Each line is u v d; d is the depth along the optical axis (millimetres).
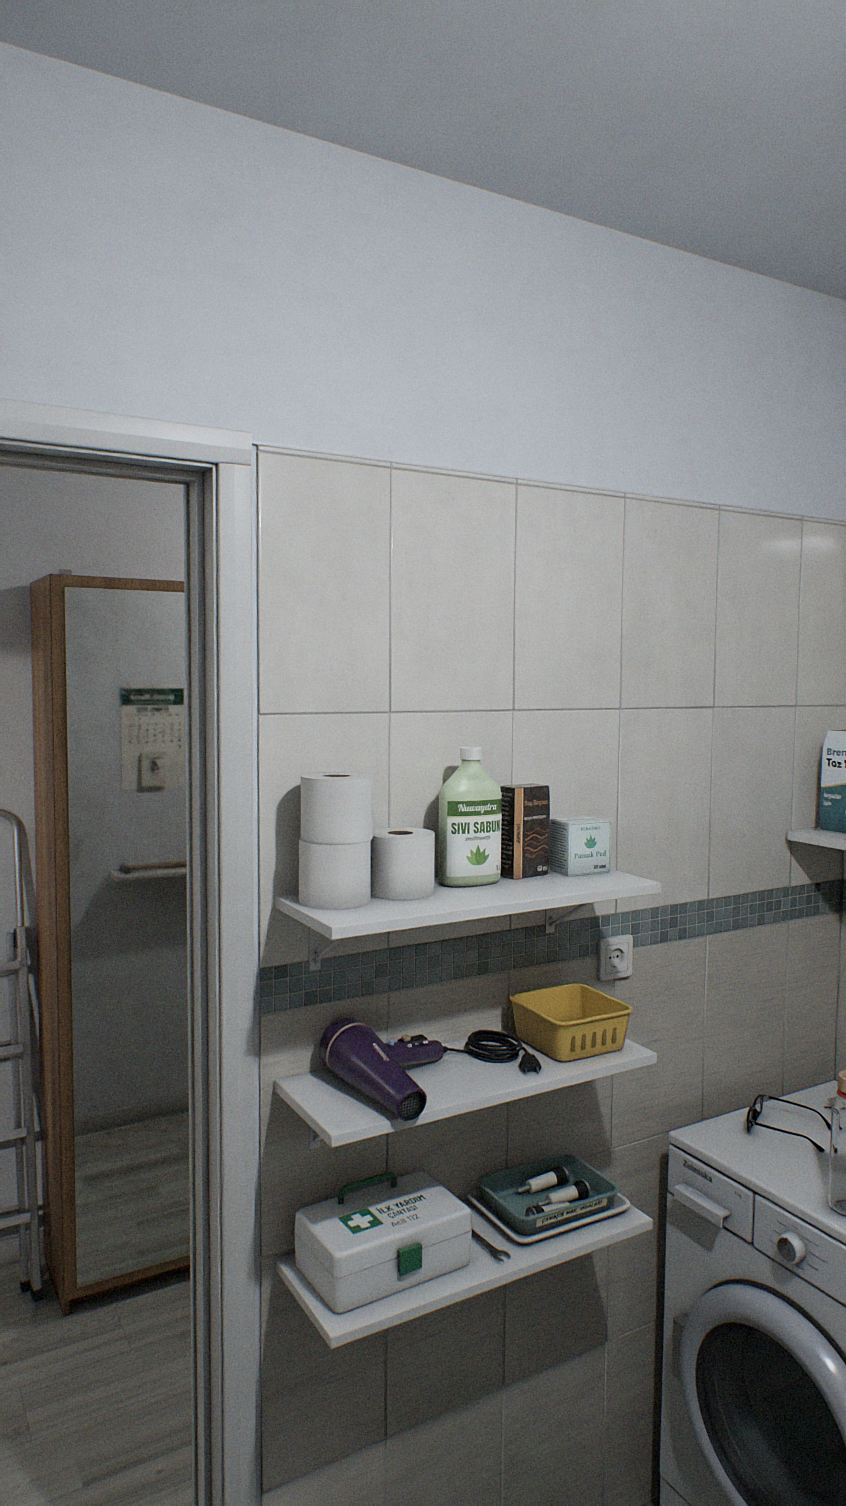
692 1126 1978
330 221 1539
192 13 1231
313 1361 1648
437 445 1662
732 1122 1997
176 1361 2492
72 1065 2609
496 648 1741
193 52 1309
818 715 2190
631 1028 1966
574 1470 1966
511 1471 1883
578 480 1818
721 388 1986
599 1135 1941
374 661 1620
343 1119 1438
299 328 1524
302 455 1533
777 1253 1726
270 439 1512
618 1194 1769
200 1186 1588
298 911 1469
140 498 2952
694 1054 2062
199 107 1425
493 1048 1653
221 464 1465
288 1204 1605
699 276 1936
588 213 1758
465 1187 1784
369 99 1413
